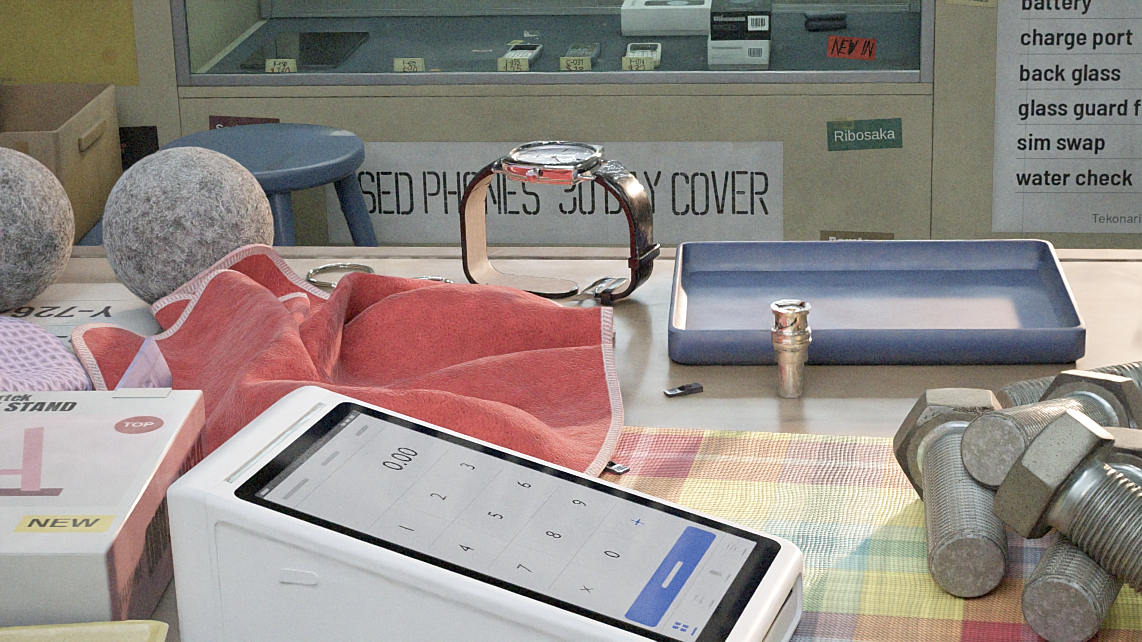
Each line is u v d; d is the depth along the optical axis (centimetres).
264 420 66.4
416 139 344.9
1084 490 63.2
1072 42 329.2
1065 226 338.1
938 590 68.0
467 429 75.9
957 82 333.0
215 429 79.2
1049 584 63.5
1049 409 70.6
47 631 63.2
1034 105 332.8
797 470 77.2
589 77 338.8
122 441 71.1
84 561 63.3
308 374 80.4
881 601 67.4
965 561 66.7
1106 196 335.9
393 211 348.9
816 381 85.9
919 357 86.9
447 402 75.7
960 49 331.4
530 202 346.0
